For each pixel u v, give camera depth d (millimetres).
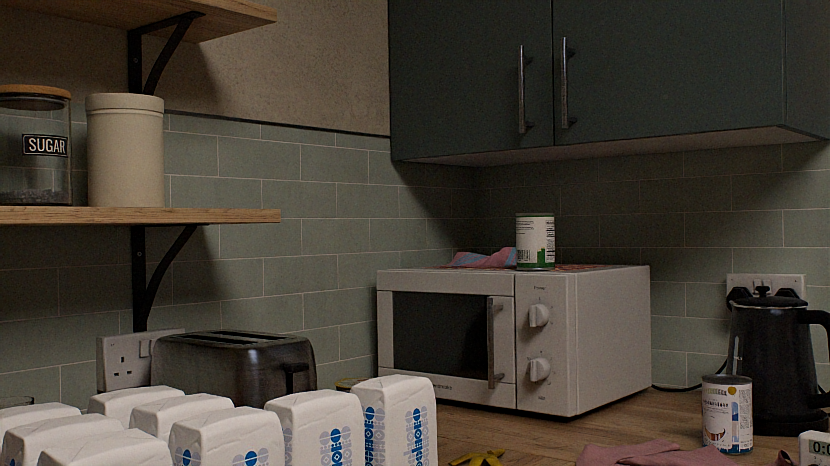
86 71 1274
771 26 1301
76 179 1259
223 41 1479
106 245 1296
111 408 871
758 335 1372
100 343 1271
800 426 1333
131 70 1329
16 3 1160
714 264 1694
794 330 1360
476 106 1672
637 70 1447
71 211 1023
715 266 1693
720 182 1684
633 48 1451
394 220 1839
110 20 1261
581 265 1717
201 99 1440
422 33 1760
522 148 1609
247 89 1520
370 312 1774
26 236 1198
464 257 1804
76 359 1256
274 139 1568
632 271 1637
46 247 1221
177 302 1397
